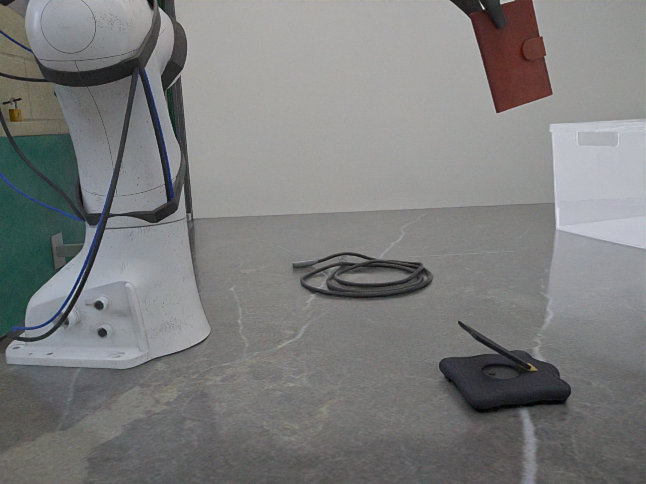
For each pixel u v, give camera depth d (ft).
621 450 1.392
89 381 1.916
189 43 5.013
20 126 6.294
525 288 2.721
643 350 1.962
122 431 1.586
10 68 6.143
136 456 1.461
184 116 5.133
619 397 1.649
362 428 1.545
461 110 5.118
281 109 5.119
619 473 1.304
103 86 1.812
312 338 2.210
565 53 5.023
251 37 5.003
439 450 1.427
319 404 1.688
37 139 6.647
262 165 5.215
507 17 2.420
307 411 1.650
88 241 2.104
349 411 1.639
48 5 1.680
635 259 3.156
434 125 5.144
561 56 5.028
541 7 4.951
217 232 4.549
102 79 1.773
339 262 3.197
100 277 2.062
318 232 4.357
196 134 5.163
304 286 2.898
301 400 1.718
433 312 2.443
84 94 1.832
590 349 1.990
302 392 1.769
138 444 1.517
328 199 5.273
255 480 1.340
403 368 1.907
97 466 1.425
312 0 4.944
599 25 4.978
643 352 1.946
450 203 5.278
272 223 4.851
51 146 6.972
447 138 5.165
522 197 5.266
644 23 4.975
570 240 3.696
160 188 2.069
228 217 5.284
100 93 1.832
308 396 1.741
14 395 1.838
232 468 1.391
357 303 2.611
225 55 5.032
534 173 5.224
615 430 1.480
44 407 1.747
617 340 2.058
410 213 5.043
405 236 4.060
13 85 6.188
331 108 5.117
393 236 4.079
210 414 1.658
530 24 2.466
